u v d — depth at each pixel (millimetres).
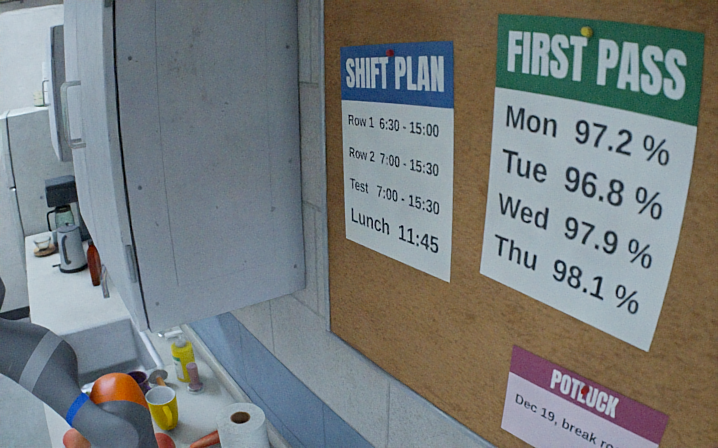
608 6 374
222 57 734
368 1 626
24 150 2693
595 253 441
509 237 525
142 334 1791
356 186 732
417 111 599
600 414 459
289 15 779
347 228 772
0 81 3019
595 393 462
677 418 385
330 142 764
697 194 347
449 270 610
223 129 769
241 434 1007
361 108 685
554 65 435
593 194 432
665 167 367
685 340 374
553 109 448
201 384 1501
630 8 357
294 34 795
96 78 702
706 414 359
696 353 365
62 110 972
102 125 702
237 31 735
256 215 844
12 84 3088
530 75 460
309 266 926
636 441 424
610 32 379
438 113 572
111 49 631
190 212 772
